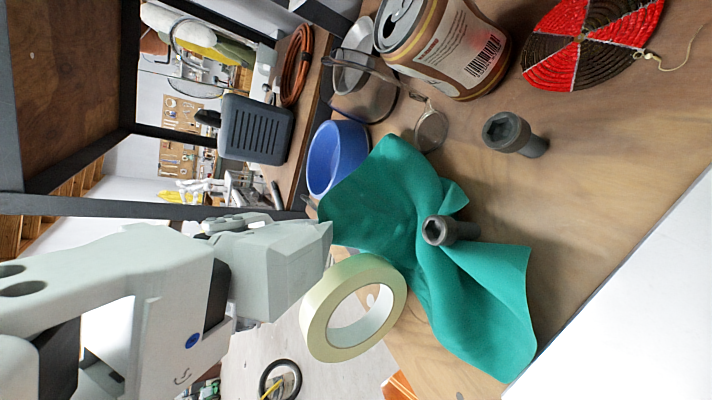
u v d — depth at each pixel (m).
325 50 0.466
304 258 0.118
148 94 4.841
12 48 0.356
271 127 0.539
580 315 0.139
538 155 0.173
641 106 0.137
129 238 0.080
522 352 0.165
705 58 0.121
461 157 0.231
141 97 4.810
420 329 0.249
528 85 0.189
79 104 0.551
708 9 0.122
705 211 0.108
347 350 0.246
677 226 0.114
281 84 0.654
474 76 0.195
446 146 0.248
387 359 1.421
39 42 0.407
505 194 0.194
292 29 0.874
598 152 0.150
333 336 0.247
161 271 0.071
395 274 0.243
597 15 0.152
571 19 0.163
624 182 0.140
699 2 0.125
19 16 0.361
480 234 0.205
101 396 0.072
